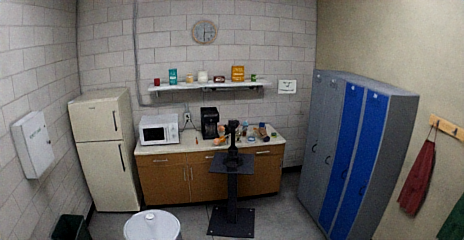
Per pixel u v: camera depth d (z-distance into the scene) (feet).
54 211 5.654
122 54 8.873
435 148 4.602
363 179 5.989
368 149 5.790
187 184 9.342
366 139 5.867
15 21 3.739
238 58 9.962
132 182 8.717
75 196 7.474
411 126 5.399
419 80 5.045
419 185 4.846
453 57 3.689
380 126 5.283
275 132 10.301
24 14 4.088
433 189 4.568
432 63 4.458
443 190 4.192
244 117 10.977
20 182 4.154
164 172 8.950
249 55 10.007
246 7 9.221
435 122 4.417
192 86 9.079
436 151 4.563
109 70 8.972
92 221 8.328
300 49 10.349
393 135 5.302
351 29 7.753
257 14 9.417
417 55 4.955
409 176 5.286
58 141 6.715
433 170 4.638
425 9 4.200
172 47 9.239
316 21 9.997
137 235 5.212
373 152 5.583
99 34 8.329
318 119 8.409
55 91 6.599
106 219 8.599
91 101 7.305
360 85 5.949
